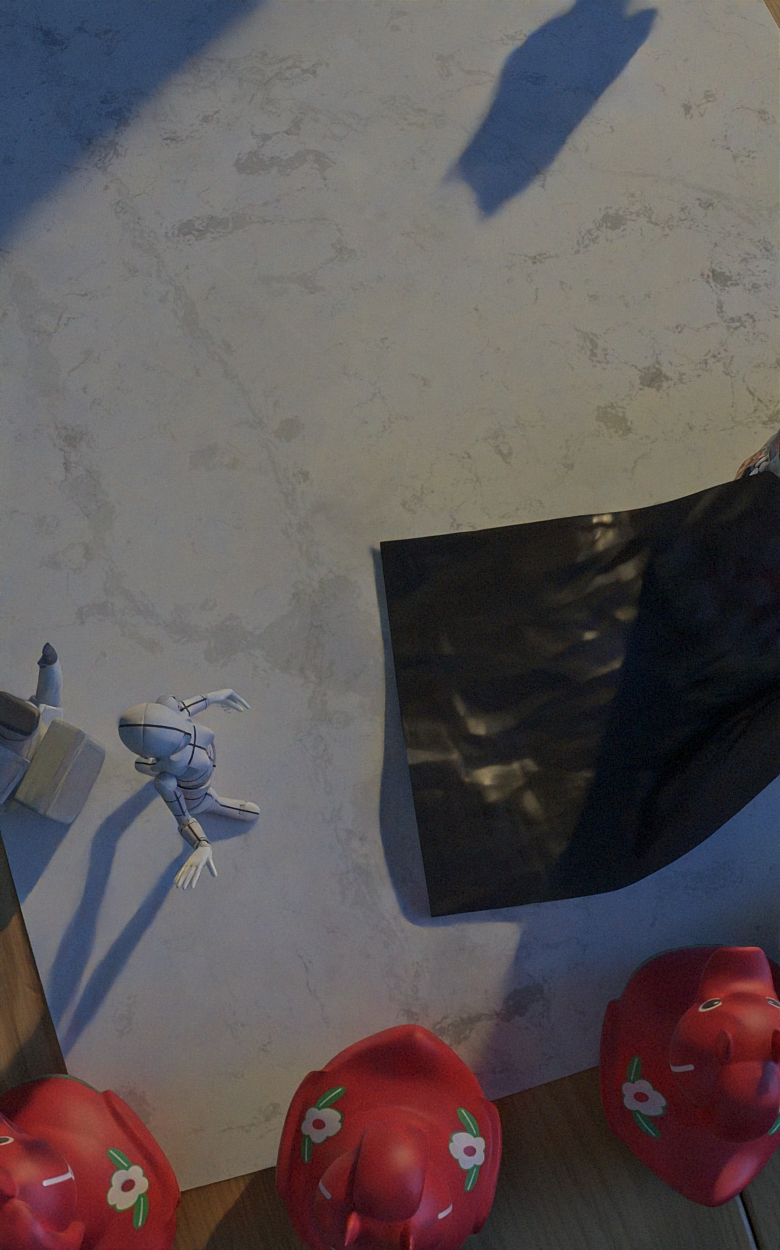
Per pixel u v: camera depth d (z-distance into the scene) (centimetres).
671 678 49.2
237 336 53.3
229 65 56.7
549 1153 45.2
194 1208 44.9
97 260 54.3
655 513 50.5
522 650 49.3
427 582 50.3
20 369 53.1
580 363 52.7
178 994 46.8
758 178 54.8
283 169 55.2
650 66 56.3
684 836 45.5
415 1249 37.0
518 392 52.4
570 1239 44.4
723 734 45.6
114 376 52.9
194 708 41.5
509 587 49.8
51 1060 46.3
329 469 51.7
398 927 47.3
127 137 55.8
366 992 46.8
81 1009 46.7
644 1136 42.2
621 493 51.3
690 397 52.2
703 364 52.6
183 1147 45.4
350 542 51.0
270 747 49.1
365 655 49.9
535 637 49.3
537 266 53.8
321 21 57.2
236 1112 45.7
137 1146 42.6
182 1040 46.4
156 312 53.6
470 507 51.2
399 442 52.0
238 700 42.6
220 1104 45.8
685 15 57.1
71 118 56.2
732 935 47.0
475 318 53.3
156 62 56.9
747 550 47.3
